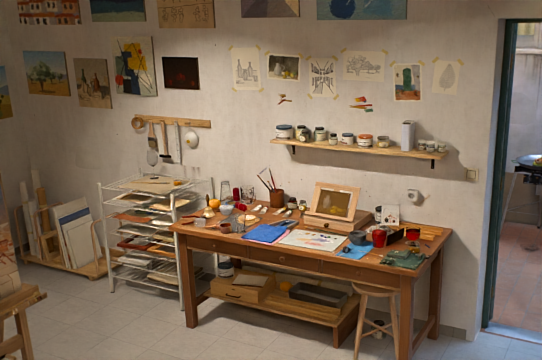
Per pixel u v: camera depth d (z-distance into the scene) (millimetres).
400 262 3389
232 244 3907
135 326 4353
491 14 3402
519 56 5540
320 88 4023
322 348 4010
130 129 4920
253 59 4199
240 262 4717
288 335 4174
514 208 5550
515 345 3970
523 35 5616
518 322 4237
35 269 5321
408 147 3731
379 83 3824
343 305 4135
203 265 4924
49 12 4945
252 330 4250
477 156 3666
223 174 4607
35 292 3188
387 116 3861
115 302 4702
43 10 4970
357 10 3737
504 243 5524
